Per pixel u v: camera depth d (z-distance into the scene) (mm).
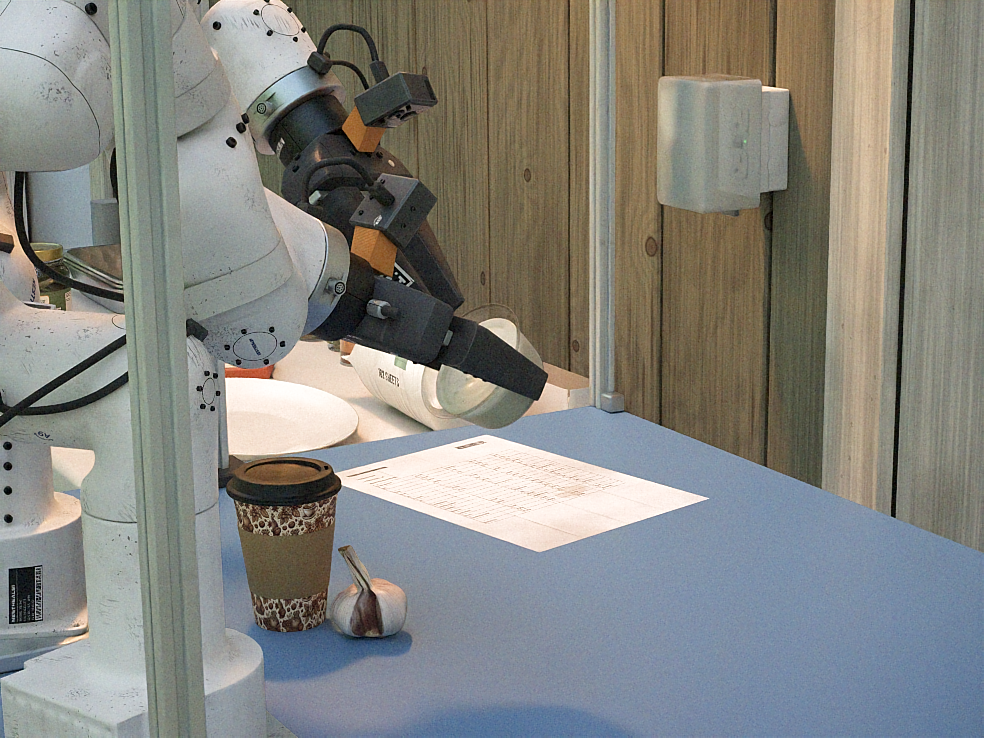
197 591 841
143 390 811
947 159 1865
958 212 1885
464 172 2643
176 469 826
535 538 1654
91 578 1134
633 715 1299
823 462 2005
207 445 1123
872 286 1902
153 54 786
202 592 1136
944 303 1900
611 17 1969
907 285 1888
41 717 1124
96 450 1111
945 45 1835
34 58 962
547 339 2506
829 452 1994
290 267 1144
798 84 1995
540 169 2467
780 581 1546
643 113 2248
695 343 2216
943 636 1428
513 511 1726
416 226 1285
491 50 2537
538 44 2432
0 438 1147
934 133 1850
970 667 1371
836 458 1986
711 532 1665
